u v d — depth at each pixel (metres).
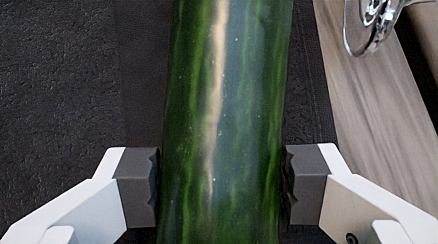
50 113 0.127
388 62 0.126
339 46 0.128
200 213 0.082
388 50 0.126
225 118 0.085
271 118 0.092
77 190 0.080
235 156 0.086
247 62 0.088
